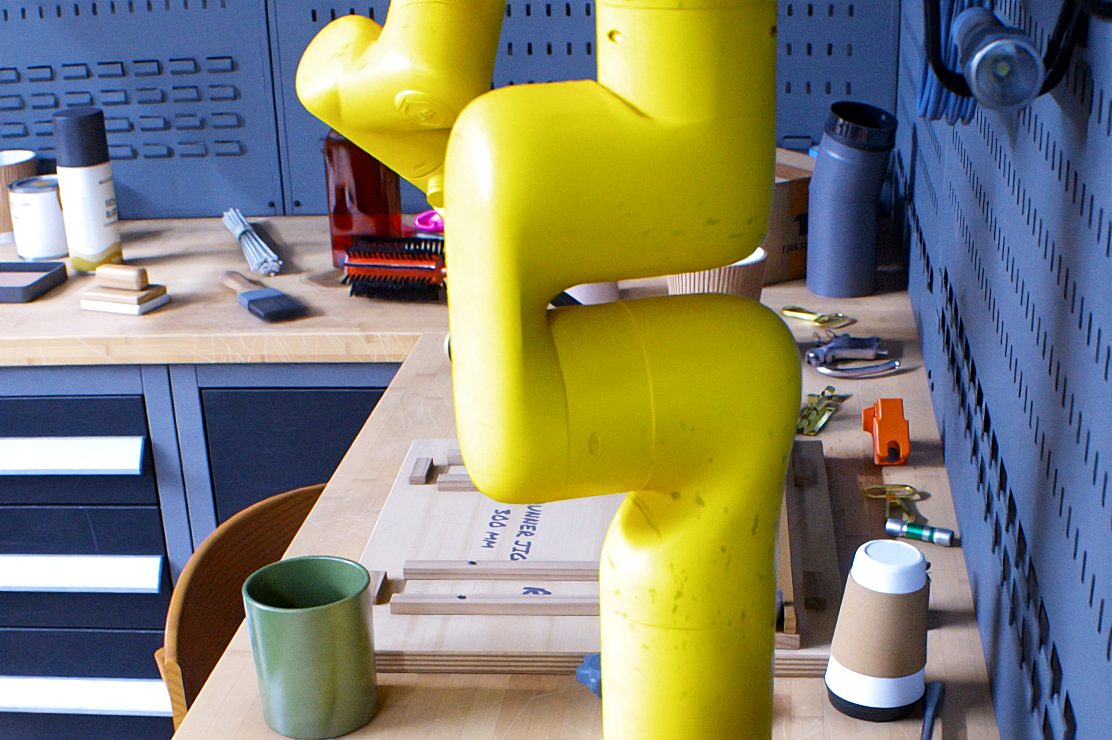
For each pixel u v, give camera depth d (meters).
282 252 2.143
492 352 0.781
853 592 1.073
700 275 1.645
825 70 2.151
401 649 1.160
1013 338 1.056
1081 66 0.814
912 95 1.909
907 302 1.906
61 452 1.933
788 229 1.948
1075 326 0.832
